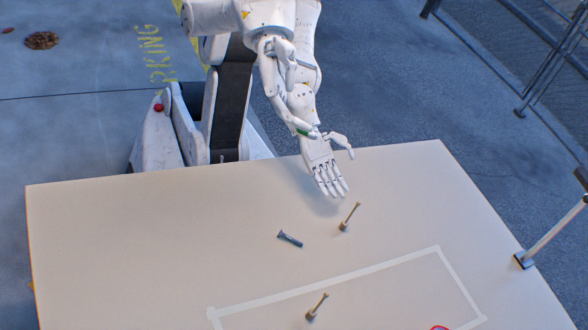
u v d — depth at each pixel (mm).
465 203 1379
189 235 987
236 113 1458
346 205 1209
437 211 1309
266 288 953
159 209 1010
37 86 2131
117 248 903
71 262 842
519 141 3340
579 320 2143
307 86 1106
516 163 3080
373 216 1211
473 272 1175
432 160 1486
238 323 874
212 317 865
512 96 3929
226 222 1045
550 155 3373
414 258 1147
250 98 2608
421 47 3972
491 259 1234
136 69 2477
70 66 2321
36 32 2428
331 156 1130
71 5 2755
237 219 1062
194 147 1491
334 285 1013
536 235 2557
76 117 2074
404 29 4152
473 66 4095
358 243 1126
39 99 2074
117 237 921
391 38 3886
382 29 3968
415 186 1359
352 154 1132
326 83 2985
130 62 2506
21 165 1770
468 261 1199
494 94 3804
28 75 2165
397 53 3697
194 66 2665
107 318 789
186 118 1611
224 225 1037
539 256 2425
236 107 1444
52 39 2426
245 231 1044
